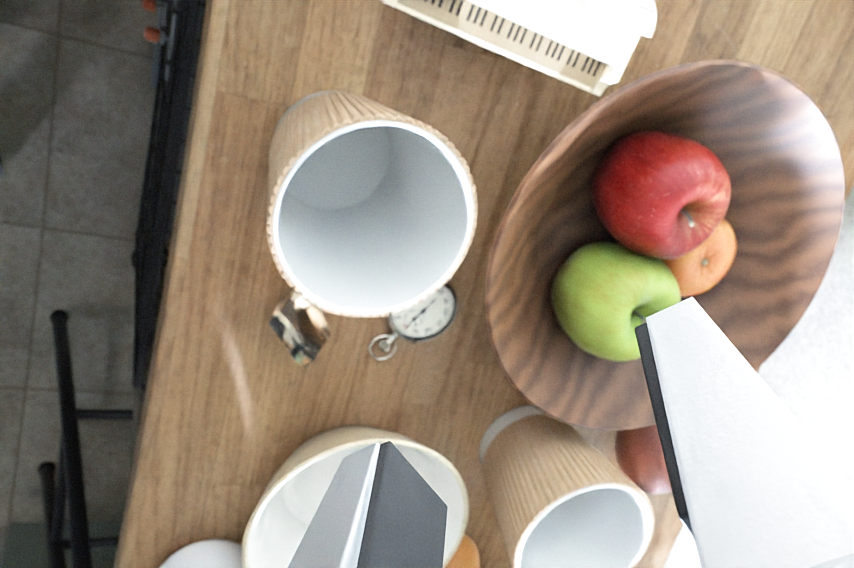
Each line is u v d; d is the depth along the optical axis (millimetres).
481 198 528
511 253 493
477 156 513
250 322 516
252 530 512
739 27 531
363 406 573
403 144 463
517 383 516
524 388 521
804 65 560
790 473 72
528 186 456
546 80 505
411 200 462
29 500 1556
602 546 589
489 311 482
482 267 552
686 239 496
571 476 529
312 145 363
